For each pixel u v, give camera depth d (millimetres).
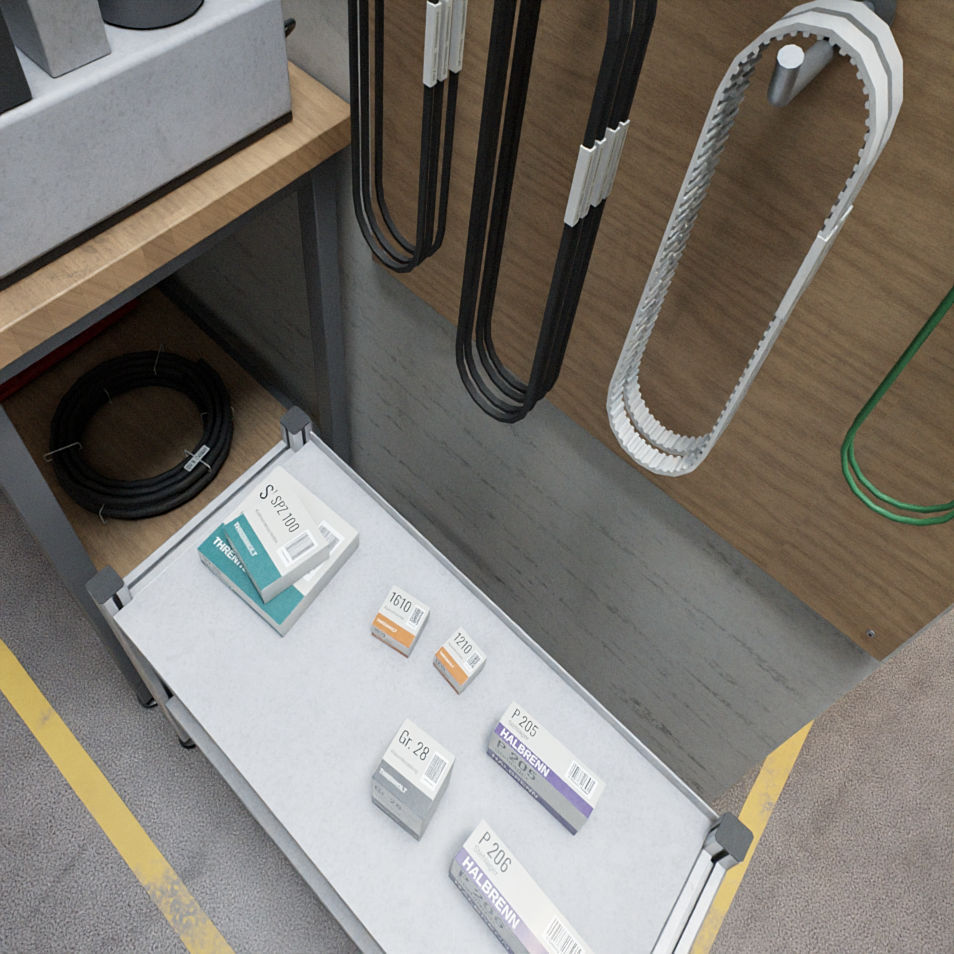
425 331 1215
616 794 963
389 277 1204
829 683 1001
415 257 934
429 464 1450
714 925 1376
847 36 503
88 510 1424
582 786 887
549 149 825
